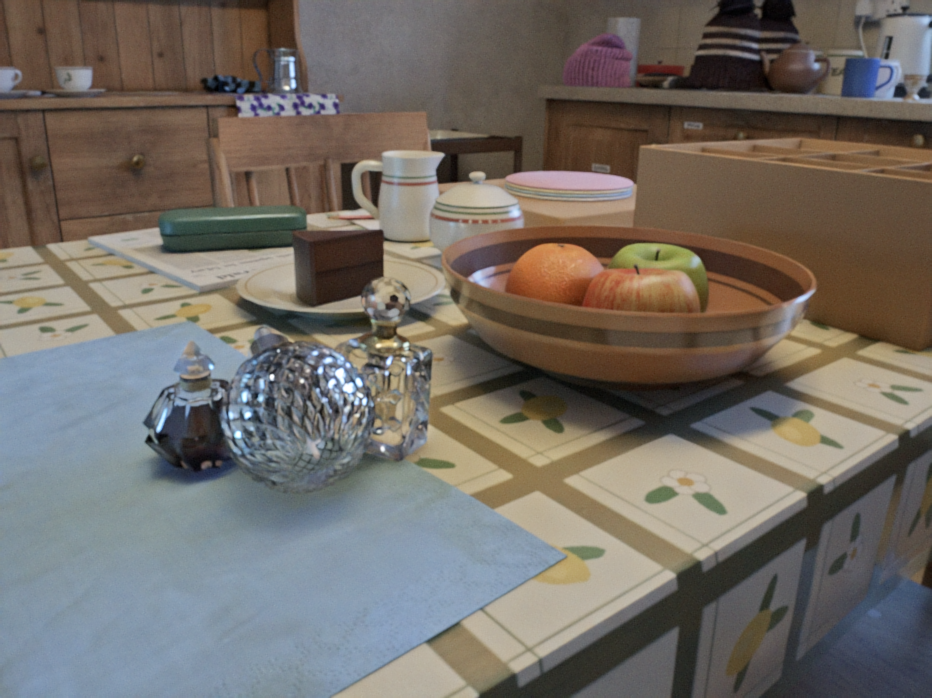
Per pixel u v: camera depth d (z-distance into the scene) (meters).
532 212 0.903
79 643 0.258
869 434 0.425
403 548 0.315
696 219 0.698
